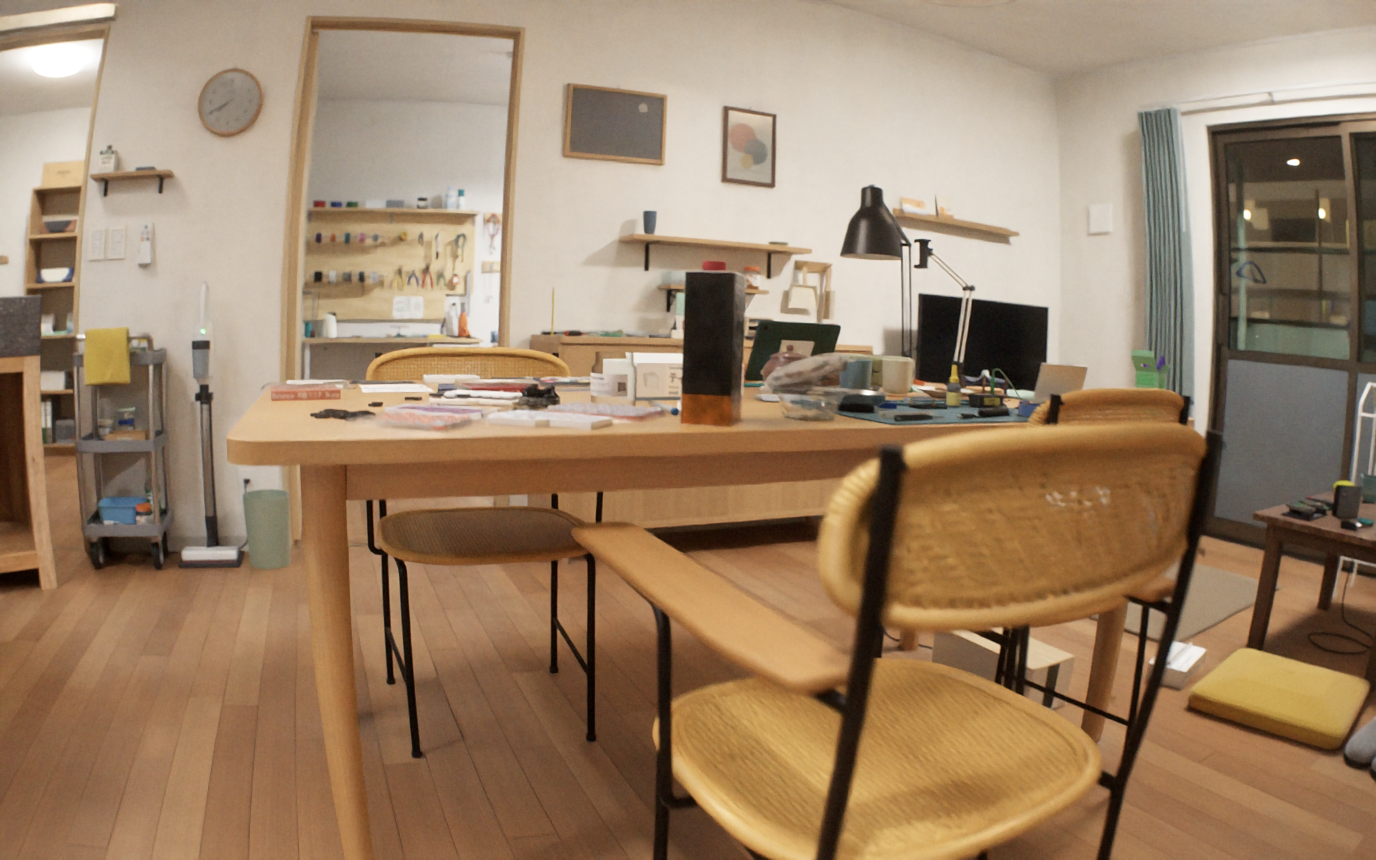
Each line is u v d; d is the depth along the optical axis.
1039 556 0.570
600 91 3.191
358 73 4.662
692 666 2.105
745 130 3.458
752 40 3.434
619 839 1.306
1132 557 0.626
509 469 1.022
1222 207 3.311
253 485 2.845
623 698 1.896
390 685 1.866
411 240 5.532
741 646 0.601
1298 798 1.168
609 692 1.926
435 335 5.322
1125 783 0.730
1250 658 1.754
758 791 0.732
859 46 3.651
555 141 3.159
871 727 0.864
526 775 1.509
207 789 1.274
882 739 0.836
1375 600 2.238
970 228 3.949
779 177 3.558
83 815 1.071
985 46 3.860
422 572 2.798
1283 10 2.457
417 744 1.533
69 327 4.547
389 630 1.822
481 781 1.470
